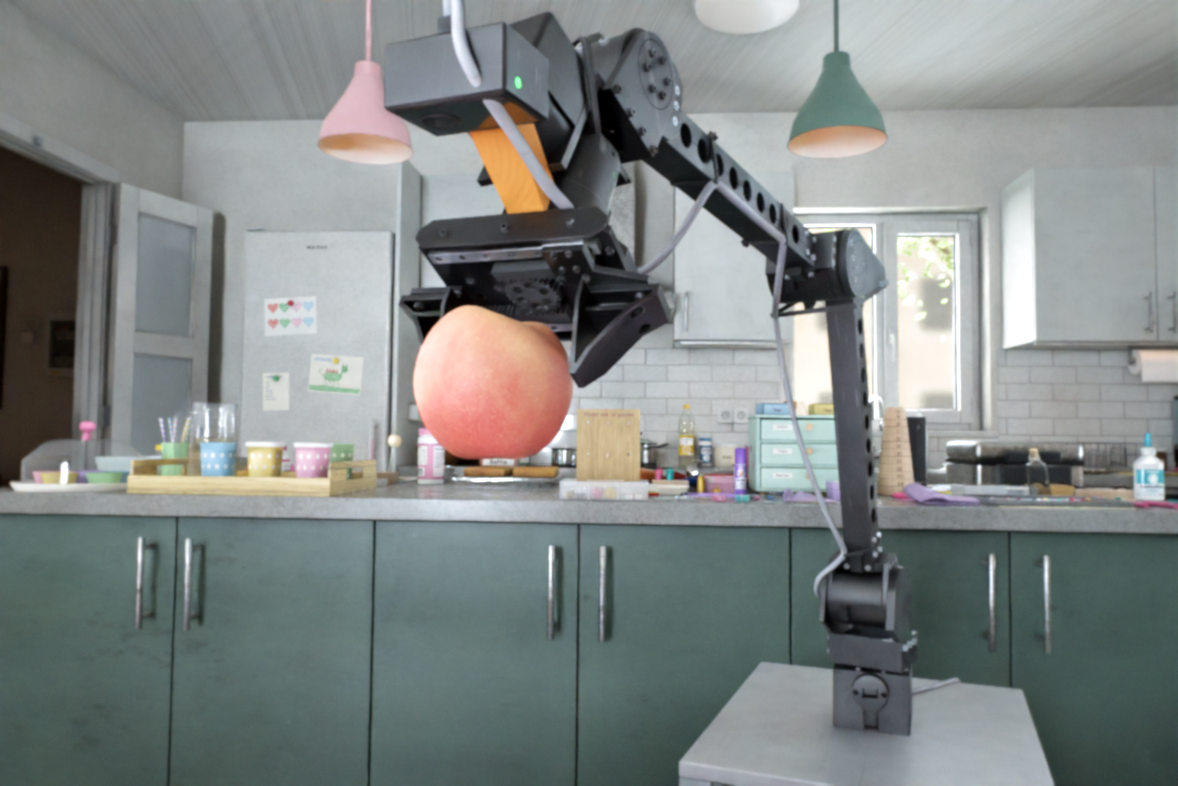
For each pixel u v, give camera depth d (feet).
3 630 5.434
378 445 11.006
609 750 5.134
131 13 10.212
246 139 13.641
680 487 5.833
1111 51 10.926
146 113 12.695
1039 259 11.598
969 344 12.997
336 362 11.058
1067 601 4.994
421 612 5.254
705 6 9.561
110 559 5.408
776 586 5.114
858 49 10.945
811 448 5.750
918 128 12.909
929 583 5.053
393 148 7.025
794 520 5.029
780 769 2.822
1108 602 4.978
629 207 12.373
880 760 2.912
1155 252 11.514
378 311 11.094
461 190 12.205
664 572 5.164
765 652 5.099
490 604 5.227
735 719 3.325
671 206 13.112
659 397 12.960
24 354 13.721
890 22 10.235
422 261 12.193
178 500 5.295
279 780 5.264
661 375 12.974
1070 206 11.604
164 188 13.177
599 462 6.213
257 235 11.258
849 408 3.134
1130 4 9.758
